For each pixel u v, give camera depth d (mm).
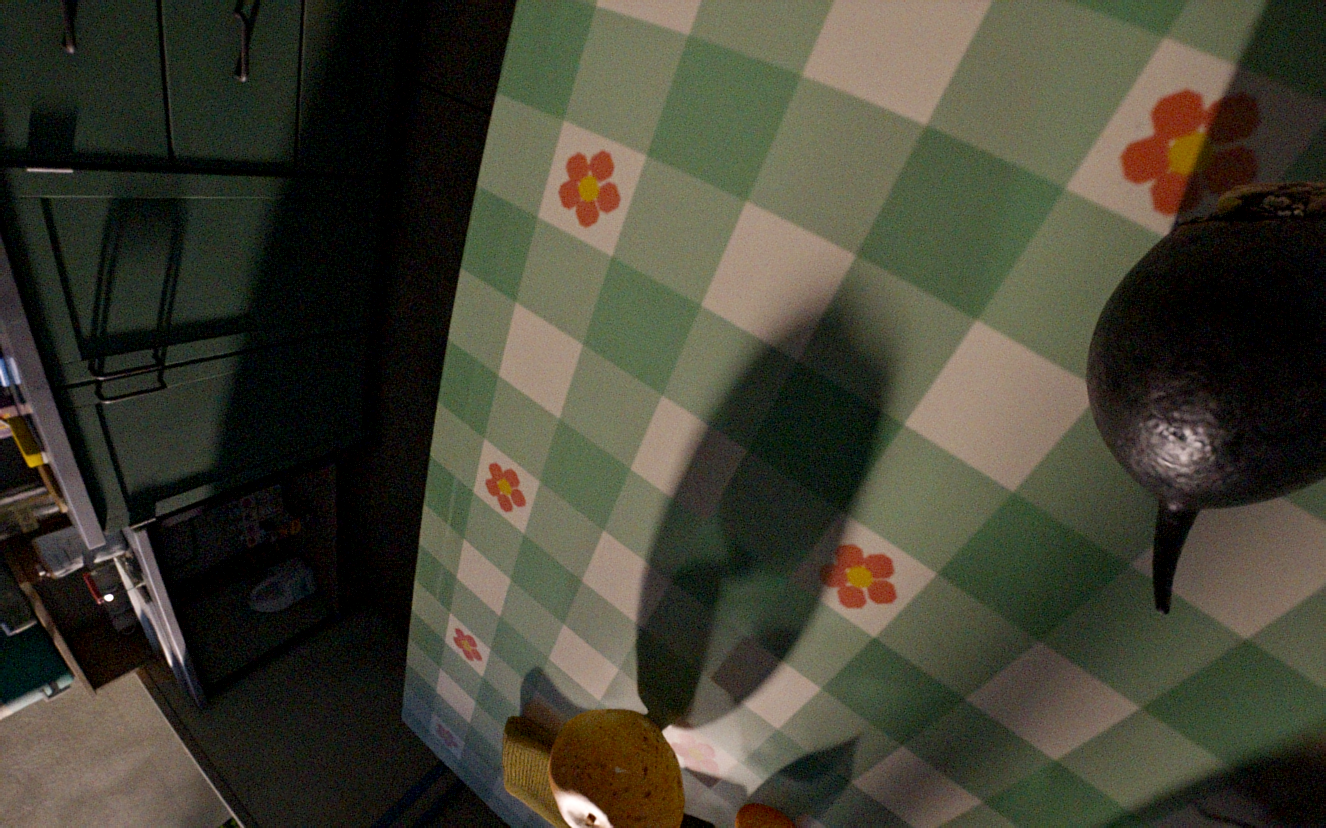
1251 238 124
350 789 1795
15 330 819
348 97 1104
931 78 196
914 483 256
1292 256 116
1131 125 170
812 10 208
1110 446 168
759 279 262
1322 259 113
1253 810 216
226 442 1332
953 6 184
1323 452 118
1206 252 131
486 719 582
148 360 1054
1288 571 185
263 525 1831
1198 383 129
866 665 303
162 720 2379
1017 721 266
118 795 2364
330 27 991
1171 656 217
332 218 1249
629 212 285
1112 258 186
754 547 316
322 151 1131
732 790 405
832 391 262
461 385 403
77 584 1698
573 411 353
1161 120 165
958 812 304
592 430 350
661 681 401
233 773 1685
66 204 804
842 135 221
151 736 2366
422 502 1886
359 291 1435
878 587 283
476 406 402
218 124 931
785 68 222
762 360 275
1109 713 239
